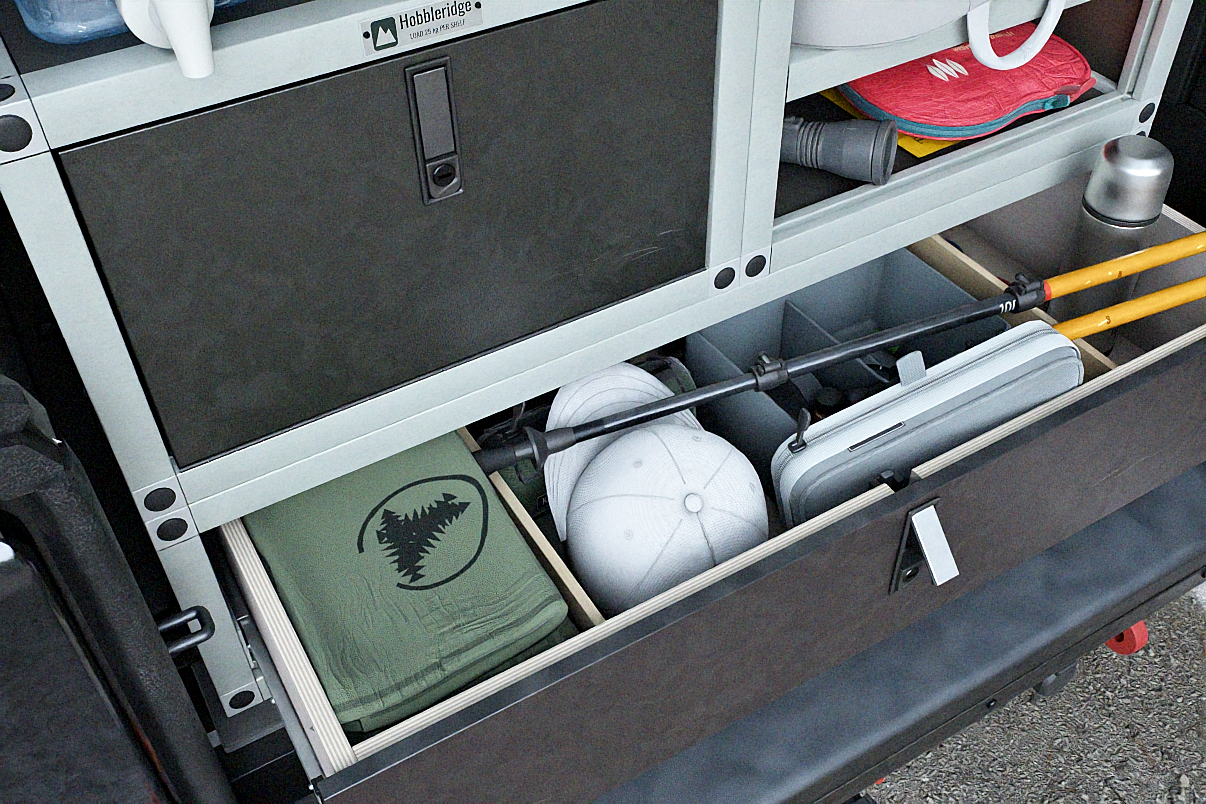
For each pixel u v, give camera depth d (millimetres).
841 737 1118
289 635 812
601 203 881
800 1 887
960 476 901
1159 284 1189
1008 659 1181
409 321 853
